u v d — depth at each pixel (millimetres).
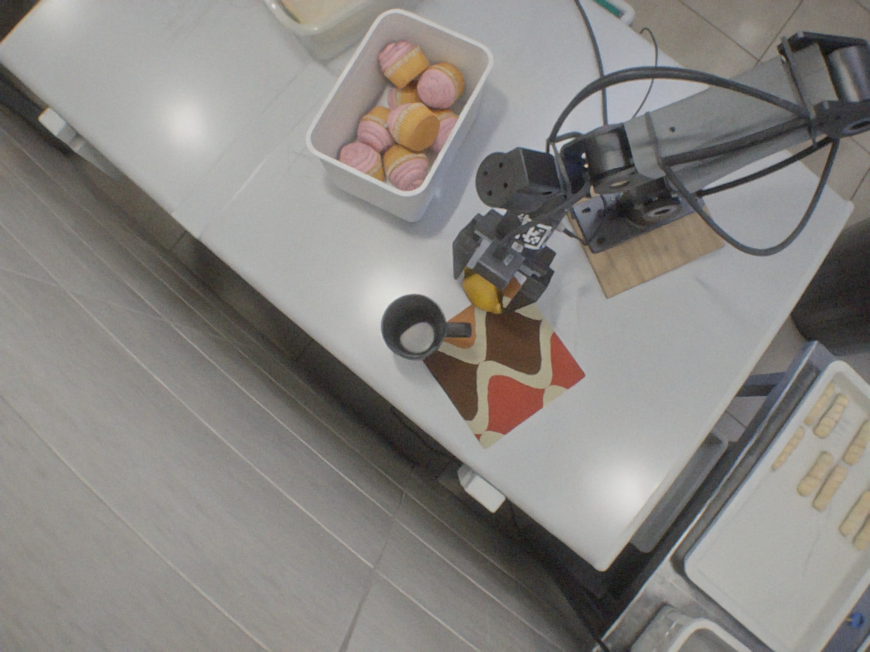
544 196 665
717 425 1739
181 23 923
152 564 314
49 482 304
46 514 277
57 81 910
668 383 852
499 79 910
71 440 364
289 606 392
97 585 261
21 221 725
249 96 905
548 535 1573
